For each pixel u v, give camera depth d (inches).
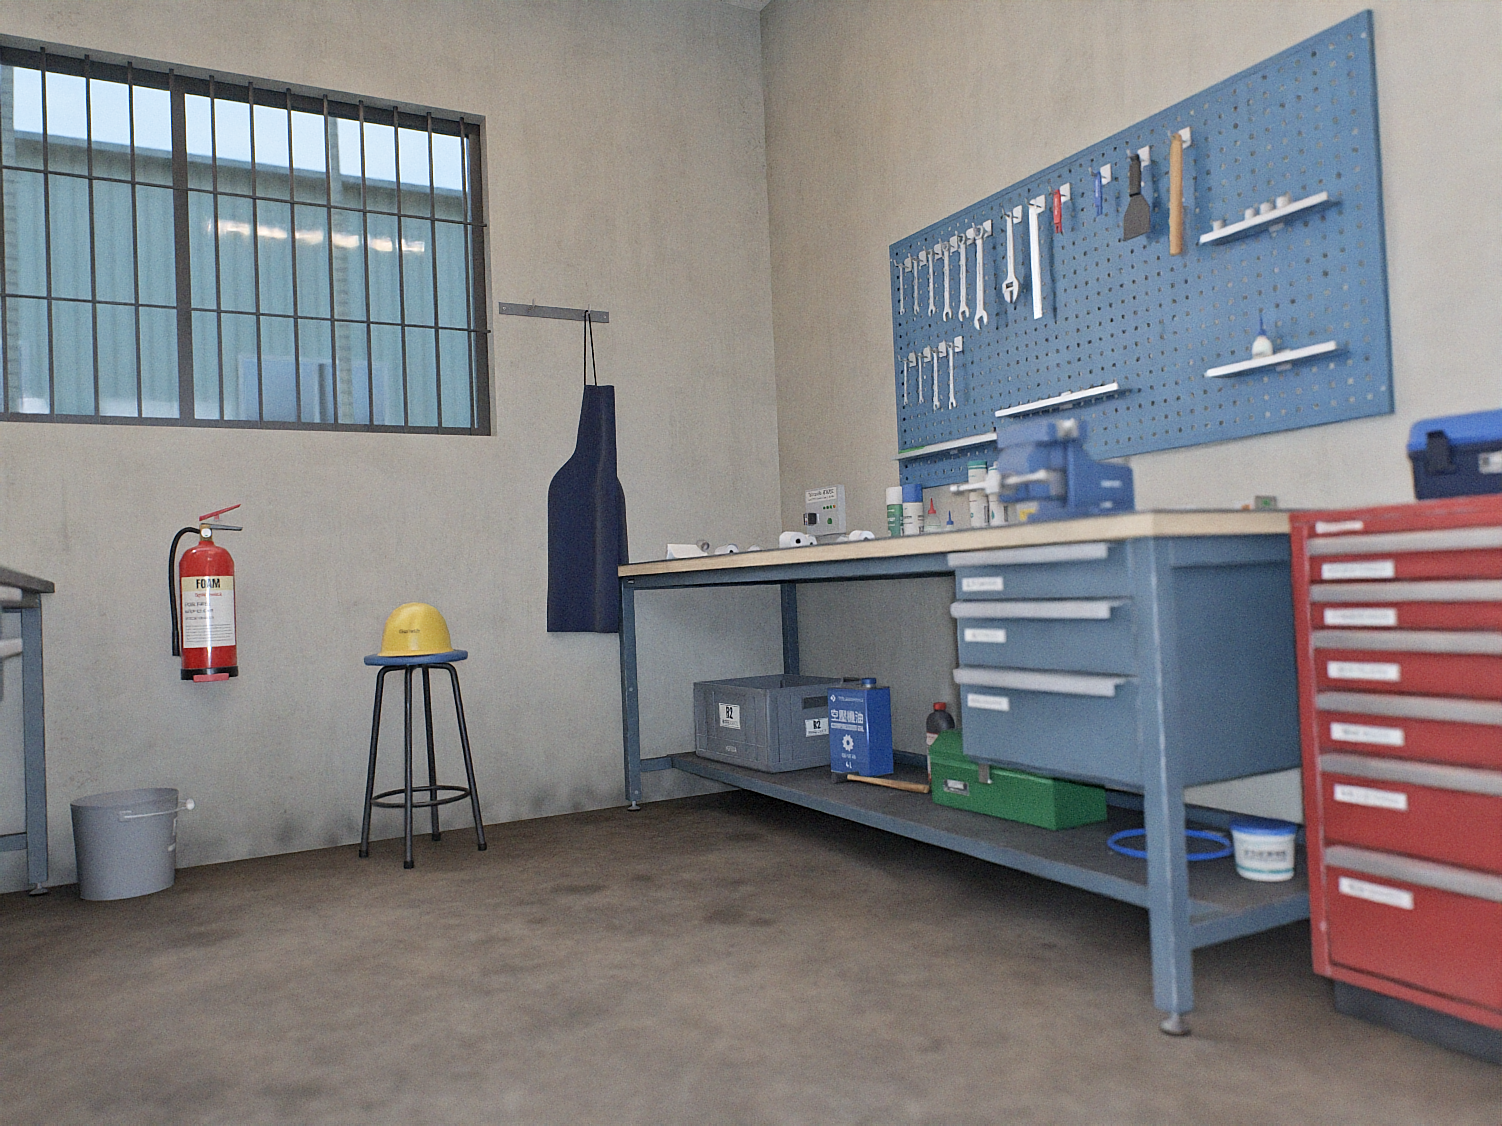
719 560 121.71
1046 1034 71.24
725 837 131.47
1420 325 83.28
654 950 91.16
